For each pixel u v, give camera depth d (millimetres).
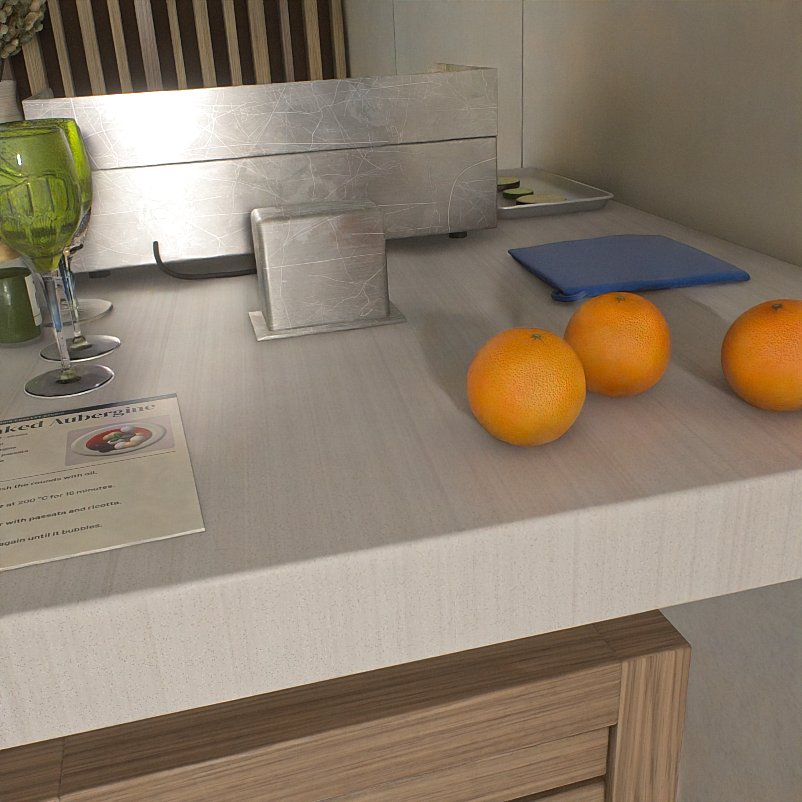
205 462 563
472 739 564
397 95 990
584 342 598
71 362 751
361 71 2755
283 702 557
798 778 909
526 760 596
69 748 530
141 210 968
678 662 588
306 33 2836
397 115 998
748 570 532
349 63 2910
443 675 572
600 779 629
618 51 1206
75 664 440
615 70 1222
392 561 464
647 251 948
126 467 557
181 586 440
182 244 992
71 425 622
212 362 733
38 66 2673
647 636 597
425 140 1017
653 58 1124
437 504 499
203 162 966
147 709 461
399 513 492
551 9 1389
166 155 953
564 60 1370
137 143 941
